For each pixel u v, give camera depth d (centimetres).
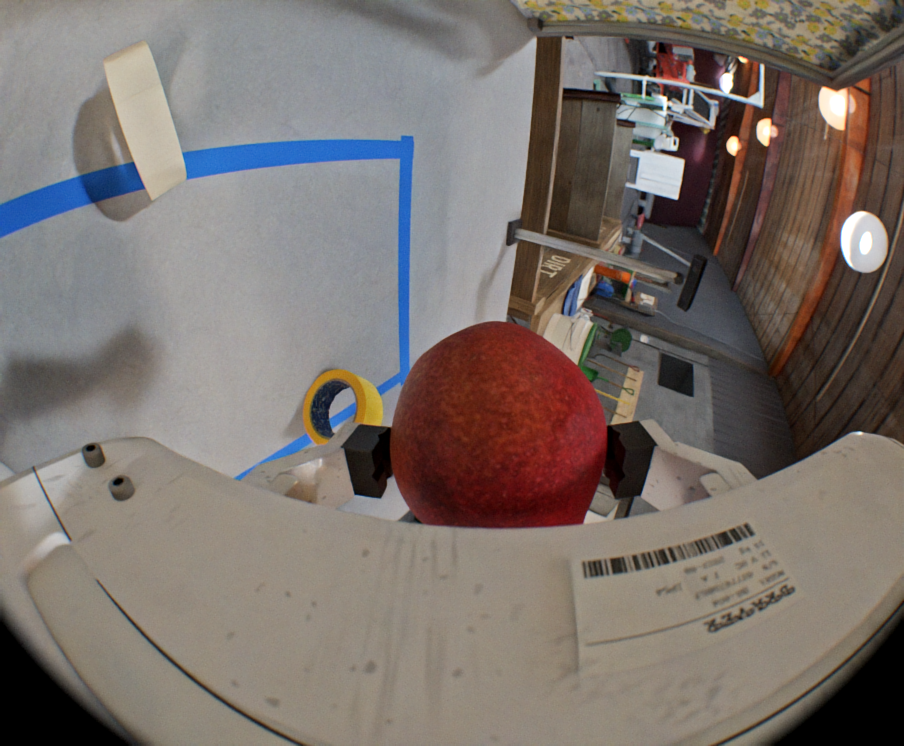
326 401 41.1
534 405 6.5
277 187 28.9
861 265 206.5
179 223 21.5
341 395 45.6
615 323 662.5
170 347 23.0
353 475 7.7
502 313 88.5
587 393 7.4
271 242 30.3
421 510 6.5
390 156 40.0
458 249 60.5
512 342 8.0
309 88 27.5
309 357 38.8
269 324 32.7
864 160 203.1
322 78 28.1
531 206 103.9
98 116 11.9
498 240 73.1
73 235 13.0
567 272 159.6
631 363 528.1
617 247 283.0
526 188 102.8
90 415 15.4
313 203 33.2
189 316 24.4
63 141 9.9
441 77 42.1
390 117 37.7
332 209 35.5
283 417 37.2
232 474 31.2
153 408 21.8
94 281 15.4
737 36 32.5
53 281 11.8
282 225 30.8
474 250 65.5
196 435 26.5
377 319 47.8
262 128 25.2
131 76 8.7
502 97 56.8
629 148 260.7
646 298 754.3
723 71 1467.0
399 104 38.0
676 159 373.5
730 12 26.8
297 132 28.5
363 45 30.1
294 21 22.5
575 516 6.3
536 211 103.4
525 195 103.8
